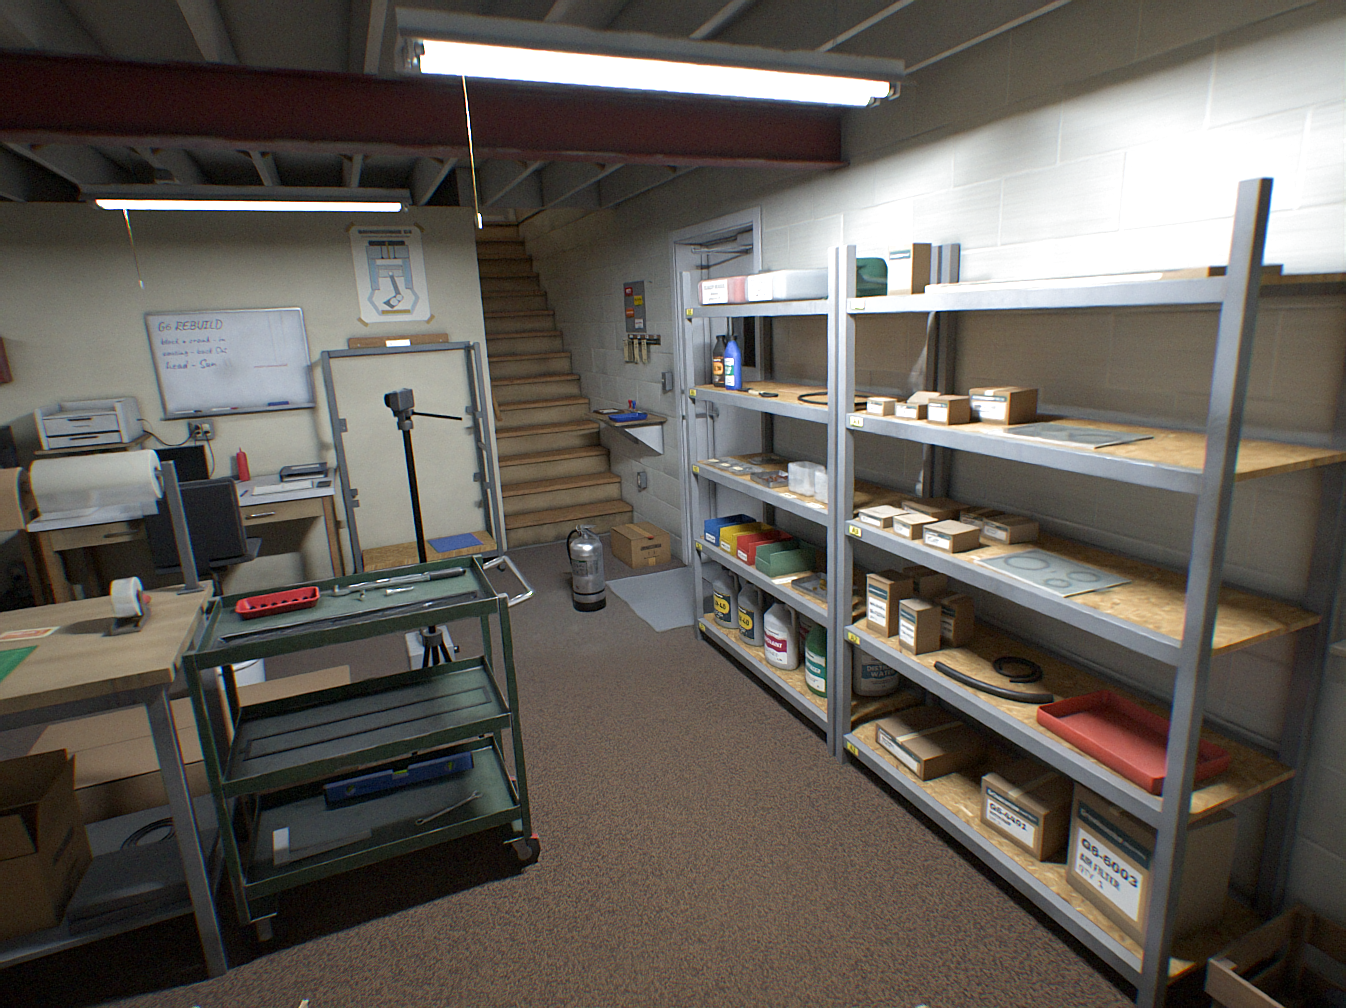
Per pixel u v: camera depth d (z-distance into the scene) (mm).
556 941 2027
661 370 4964
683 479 4851
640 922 2077
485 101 2438
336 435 4459
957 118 2434
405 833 2181
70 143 2085
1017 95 2219
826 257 3168
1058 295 1671
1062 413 2227
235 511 3954
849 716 2714
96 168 3865
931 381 2642
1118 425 1995
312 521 4912
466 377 5119
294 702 2315
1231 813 1778
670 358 4802
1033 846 2077
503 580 4863
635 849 2362
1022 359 2330
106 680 1703
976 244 2433
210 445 4596
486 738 2593
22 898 1852
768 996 1836
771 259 3561
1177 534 1961
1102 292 1575
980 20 2159
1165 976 1687
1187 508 1928
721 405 4692
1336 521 1599
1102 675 2203
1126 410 2043
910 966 1900
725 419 4668
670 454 5018
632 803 2584
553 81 1784
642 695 3313
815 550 3187
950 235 2528
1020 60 2194
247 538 4402
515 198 5016
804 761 2777
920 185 2622
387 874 2304
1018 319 2324
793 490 2984
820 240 3190
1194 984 1815
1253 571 1805
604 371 6036
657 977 1903
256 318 4548
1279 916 1704
